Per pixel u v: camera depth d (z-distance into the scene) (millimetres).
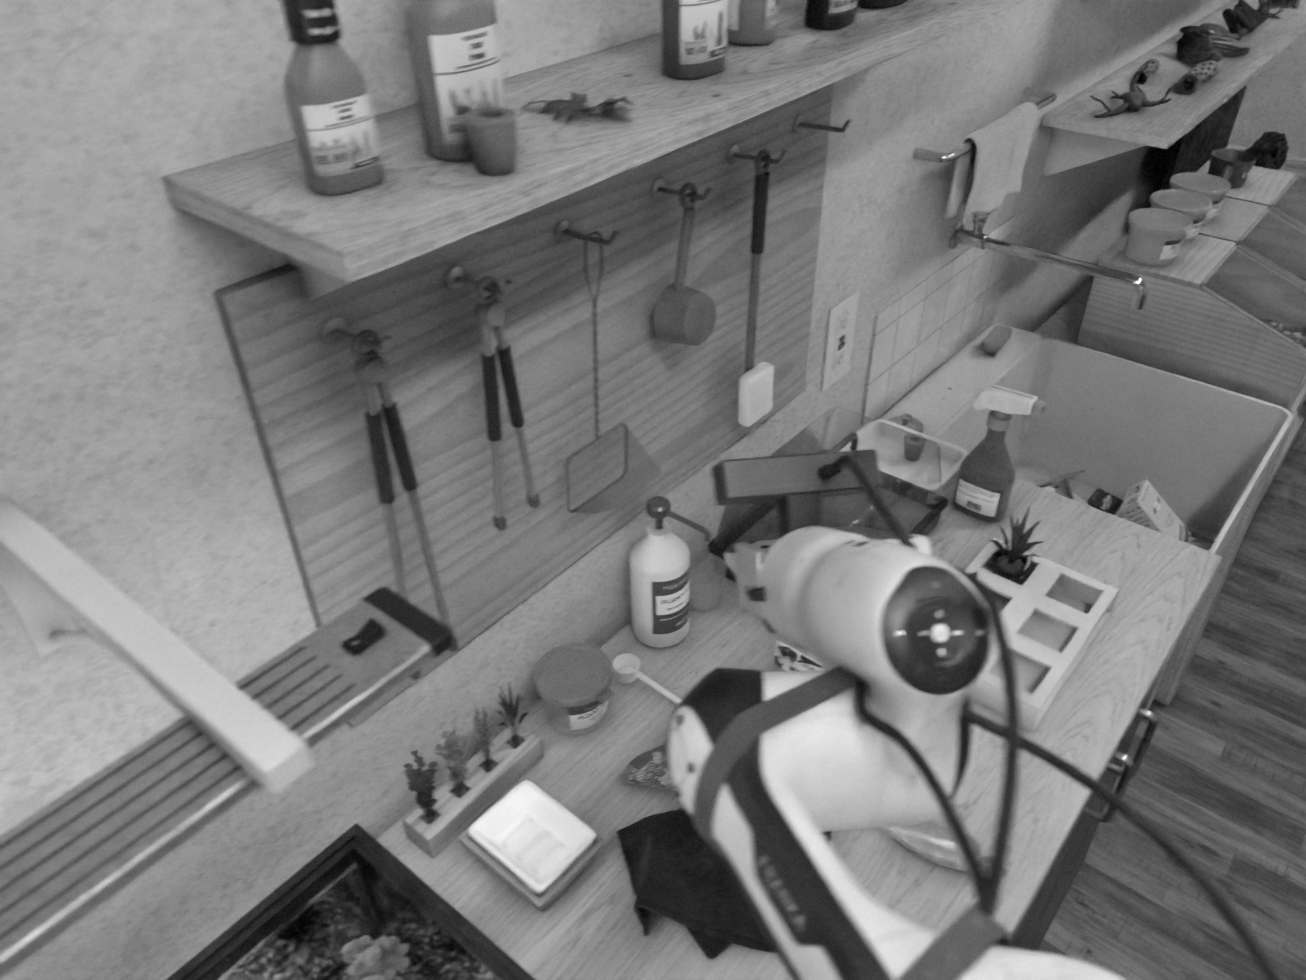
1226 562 2166
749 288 1258
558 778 1191
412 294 885
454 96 693
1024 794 1173
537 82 886
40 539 658
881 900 1068
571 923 1048
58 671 776
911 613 558
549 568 1206
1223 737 2361
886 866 1099
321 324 824
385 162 720
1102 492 2076
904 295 1777
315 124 638
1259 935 1976
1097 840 2142
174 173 701
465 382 976
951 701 570
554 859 1080
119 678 821
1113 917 2004
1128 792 2239
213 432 802
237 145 731
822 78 934
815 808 583
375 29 783
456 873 1095
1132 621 1401
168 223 714
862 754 586
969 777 1192
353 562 950
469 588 1101
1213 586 2211
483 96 708
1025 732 1246
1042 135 2026
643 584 1292
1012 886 1081
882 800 593
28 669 757
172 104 686
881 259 1655
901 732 564
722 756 565
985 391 1479
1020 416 2203
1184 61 2279
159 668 567
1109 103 2034
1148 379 2047
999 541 1468
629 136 769
